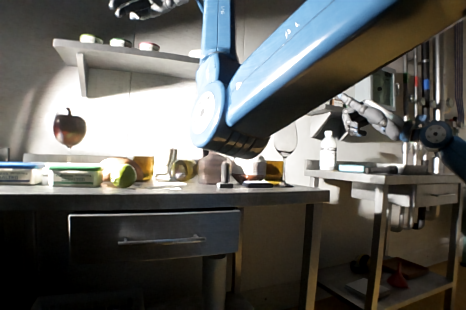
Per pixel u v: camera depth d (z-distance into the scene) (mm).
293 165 1576
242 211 1338
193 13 1315
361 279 1373
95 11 1133
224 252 643
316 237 796
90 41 991
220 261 975
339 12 223
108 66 1117
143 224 567
